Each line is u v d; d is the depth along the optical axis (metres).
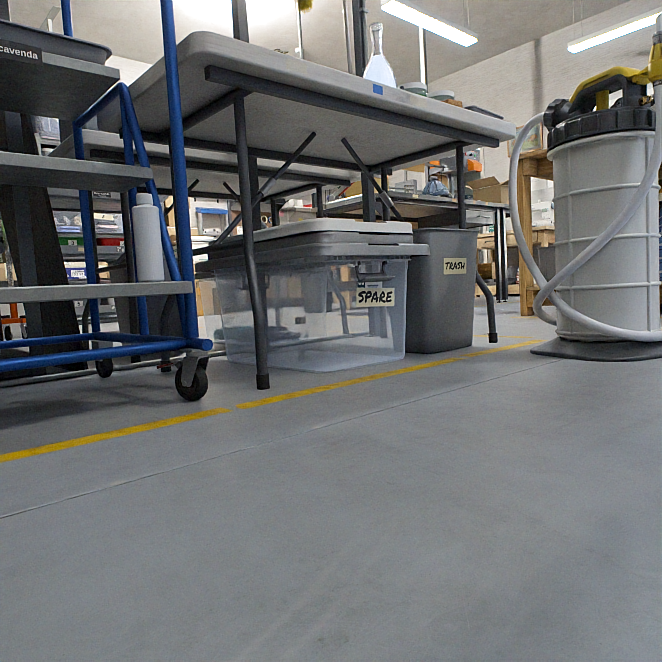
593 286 1.366
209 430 0.868
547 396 0.969
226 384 1.304
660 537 0.435
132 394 1.242
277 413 0.961
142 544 0.477
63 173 1.057
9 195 1.834
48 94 1.293
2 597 0.403
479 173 10.491
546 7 5.665
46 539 0.499
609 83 1.363
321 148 1.826
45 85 1.239
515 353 1.546
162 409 1.054
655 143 1.270
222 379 1.386
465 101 7.203
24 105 1.355
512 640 0.322
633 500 0.508
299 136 1.668
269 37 5.969
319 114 1.470
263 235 1.454
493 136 1.802
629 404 0.876
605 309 1.360
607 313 1.359
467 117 1.633
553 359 1.394
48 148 5.098
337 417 0.904
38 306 1.534
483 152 7.060
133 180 1.155
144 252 1.015
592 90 1.410
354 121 1.550
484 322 2.737
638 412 0.823
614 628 0.327
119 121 1.431
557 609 0.349
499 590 0.374
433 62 6.907
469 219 4.619
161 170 2.004
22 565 0.451
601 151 1.330
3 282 4.875
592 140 1.325
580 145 1.359
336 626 0.345
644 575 0.382
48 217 1.564
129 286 0.982
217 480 0.631
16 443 0.857
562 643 0.317
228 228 1.434
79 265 5.290
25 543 0.493
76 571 0.436
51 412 1.089
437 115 1.542
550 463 0.622
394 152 1.940
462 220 1.835
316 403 1.026
